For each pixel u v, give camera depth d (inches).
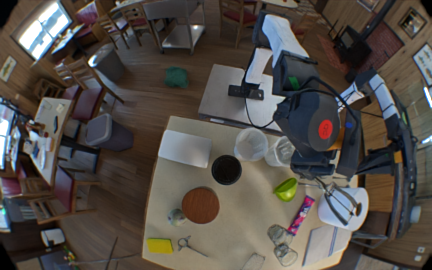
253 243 18.16
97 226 39.94
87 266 29.12
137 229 42.24
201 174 21.47
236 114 26.25
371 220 29.65
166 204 19.84
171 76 60.15
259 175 21.58
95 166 47.51
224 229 18.94
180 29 66.43
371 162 7.74
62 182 28.40
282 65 7.25
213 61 66.00
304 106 6.01
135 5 39.41
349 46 57.58
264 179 21.40
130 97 59.26
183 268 16.30
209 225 19.10
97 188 45.76
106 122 35.62
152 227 18.47
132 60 67.36
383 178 30.95
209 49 68.98
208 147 19.63
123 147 48.64
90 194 44.43
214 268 16.56
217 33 74.35
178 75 59.79
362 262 29.61
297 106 6.56
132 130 54.37
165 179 21.03
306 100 5.83
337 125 5.03
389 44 27.16
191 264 16.68
